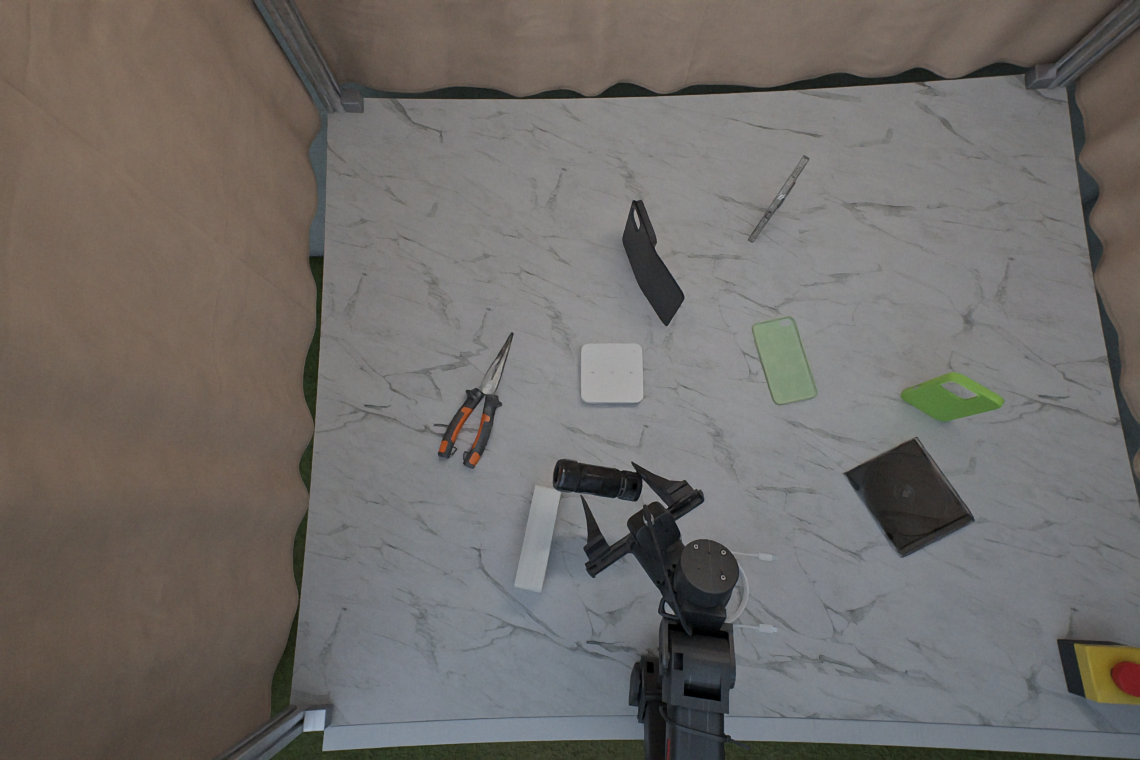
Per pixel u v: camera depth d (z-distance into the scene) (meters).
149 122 0.747
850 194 1.205
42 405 0.592
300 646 1.055
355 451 1.114
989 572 1.078
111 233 0.675
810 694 1.041
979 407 1.012
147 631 0.718
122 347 0.673
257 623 0.941
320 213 1.873
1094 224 1.183
